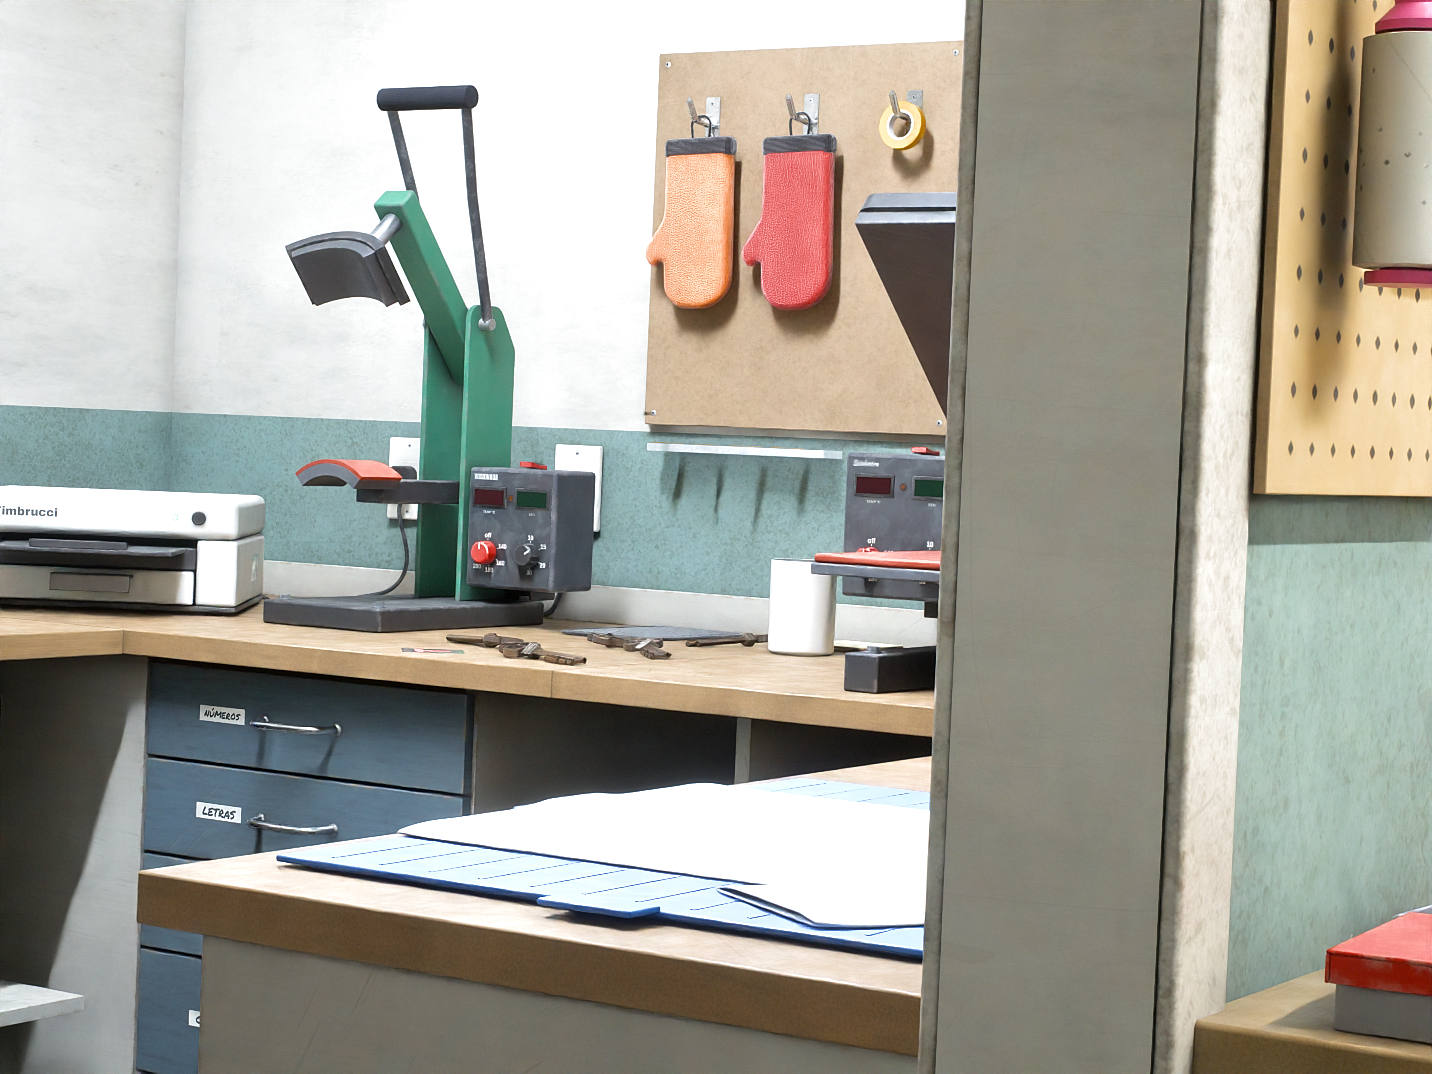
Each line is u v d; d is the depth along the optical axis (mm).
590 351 3915
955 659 1243
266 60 4226
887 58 3644
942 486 3343
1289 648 1299
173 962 3440
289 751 3340
